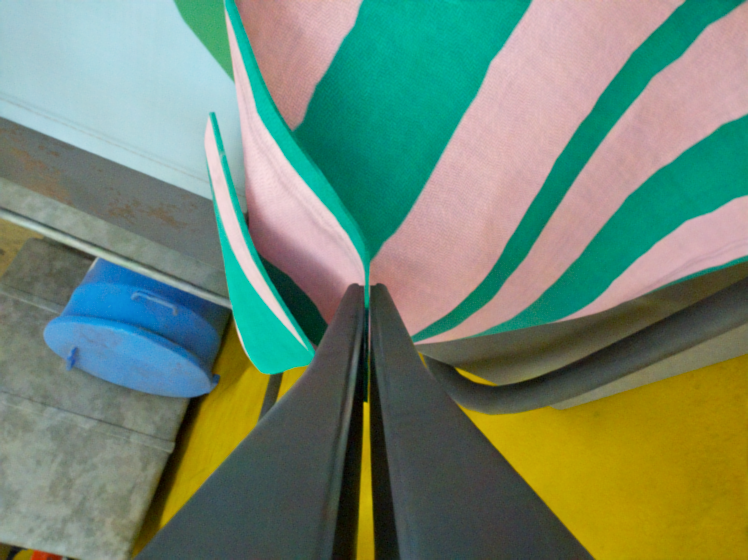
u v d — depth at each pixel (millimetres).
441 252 108
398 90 99
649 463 242
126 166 175
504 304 137
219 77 137
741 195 141
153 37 130
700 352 215
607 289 164
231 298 141
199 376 1241
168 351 1144
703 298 168
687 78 114
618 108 114
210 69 135
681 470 227
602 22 100
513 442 331
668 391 248
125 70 140
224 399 1429
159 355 1155
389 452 54
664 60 109
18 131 169
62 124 161
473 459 53
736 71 112
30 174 187
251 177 90
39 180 189
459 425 58
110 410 1606
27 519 1386
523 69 101
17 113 160
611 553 240
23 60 142
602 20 100
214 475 50
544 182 114
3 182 773
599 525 252
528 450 316
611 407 274
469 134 102
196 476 1333
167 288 1203
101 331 1105
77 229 799
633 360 182
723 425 218
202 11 122
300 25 95
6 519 1363
